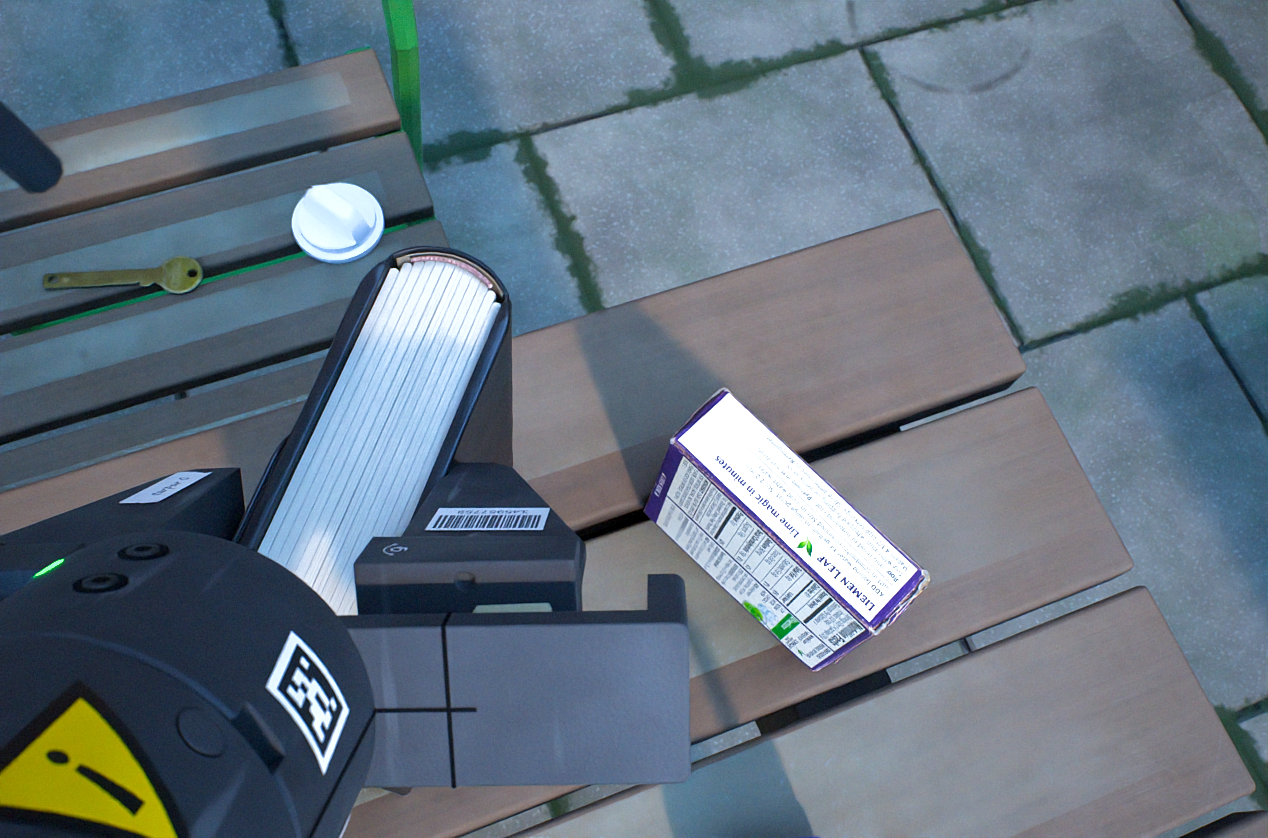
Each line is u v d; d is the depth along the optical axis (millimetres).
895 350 450
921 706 400
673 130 1360
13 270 723
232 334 721
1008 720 401
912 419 456
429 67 1362
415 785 170
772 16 1435
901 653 407
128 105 1307
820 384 442
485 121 1342
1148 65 1460
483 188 1308
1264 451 1275
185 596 142
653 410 432
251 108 782
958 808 389
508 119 1346
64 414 693
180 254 737
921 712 400
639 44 1402
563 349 438
